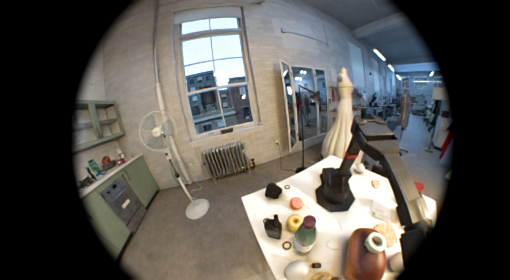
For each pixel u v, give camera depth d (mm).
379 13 1057
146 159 1439
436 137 838
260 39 1629
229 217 1133
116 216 500
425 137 1423
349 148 294
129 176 940
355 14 1503
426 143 1201
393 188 102
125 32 606
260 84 1892
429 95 3050
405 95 1055
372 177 465
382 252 102
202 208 1234
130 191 876
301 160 2178
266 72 1864
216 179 1955
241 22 1486
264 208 478
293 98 2115
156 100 1310
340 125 1441
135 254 416
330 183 423
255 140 2149
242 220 1084
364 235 168
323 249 241
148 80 1152
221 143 1929
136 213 826
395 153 127
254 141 2148
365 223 263
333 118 2821
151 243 622
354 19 1728
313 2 1487
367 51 2921
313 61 2132
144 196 1117
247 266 587
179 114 1534
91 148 538
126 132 1168
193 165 1831
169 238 758
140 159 1277
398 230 162
